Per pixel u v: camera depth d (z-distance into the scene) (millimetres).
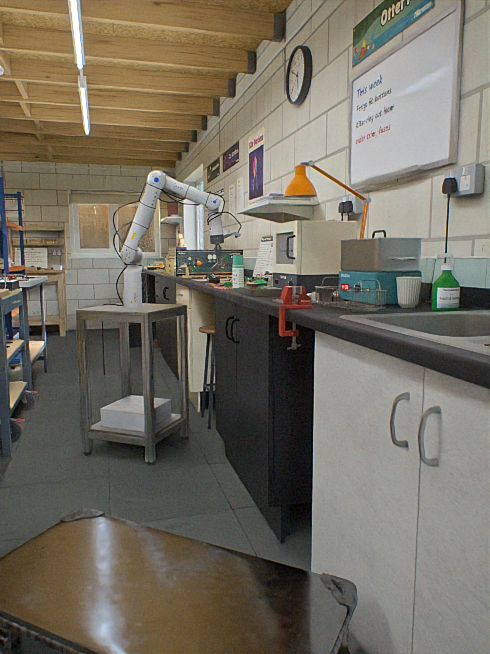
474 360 785
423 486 951
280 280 2258
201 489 2377
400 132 1970
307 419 1887
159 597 1093
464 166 1654
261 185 3695
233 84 4281
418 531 972
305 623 1014
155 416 2813
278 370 1831
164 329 4860
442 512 900
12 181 7156
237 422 2285
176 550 1268
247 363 2088
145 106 4676
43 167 7238
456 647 877
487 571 797
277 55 3250
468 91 1622
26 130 5498
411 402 978
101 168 7423
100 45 3440
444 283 1457
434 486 919
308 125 2844
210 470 2588
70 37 3386
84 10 2860
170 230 7817
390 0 2014
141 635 984
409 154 1919
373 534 1139
